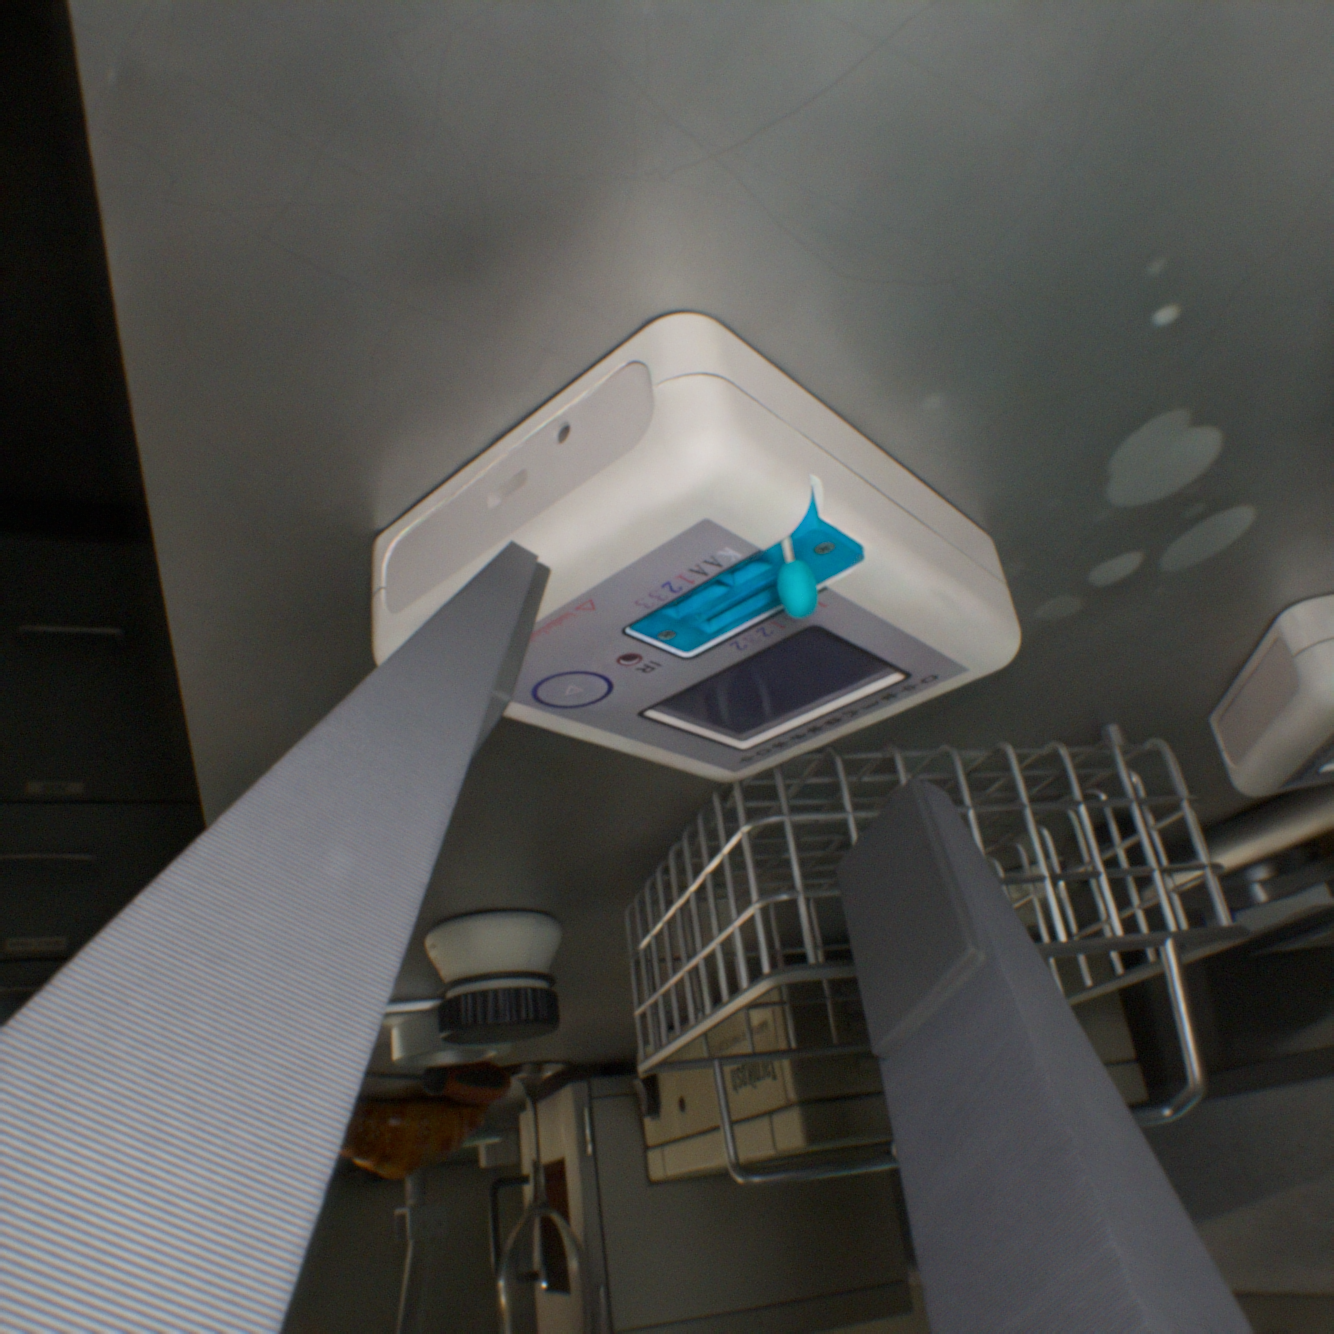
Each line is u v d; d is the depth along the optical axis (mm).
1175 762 272
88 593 1326
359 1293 1577
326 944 56
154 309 120
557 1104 774
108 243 111
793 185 116
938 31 102
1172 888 272
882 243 125
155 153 103
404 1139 780
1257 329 146
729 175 114
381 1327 1566
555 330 131
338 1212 1619
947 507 173
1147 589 212
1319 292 140
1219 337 146
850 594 150
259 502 153
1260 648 242
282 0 91
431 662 86
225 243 113
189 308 120
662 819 300
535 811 281
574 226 117
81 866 1180
